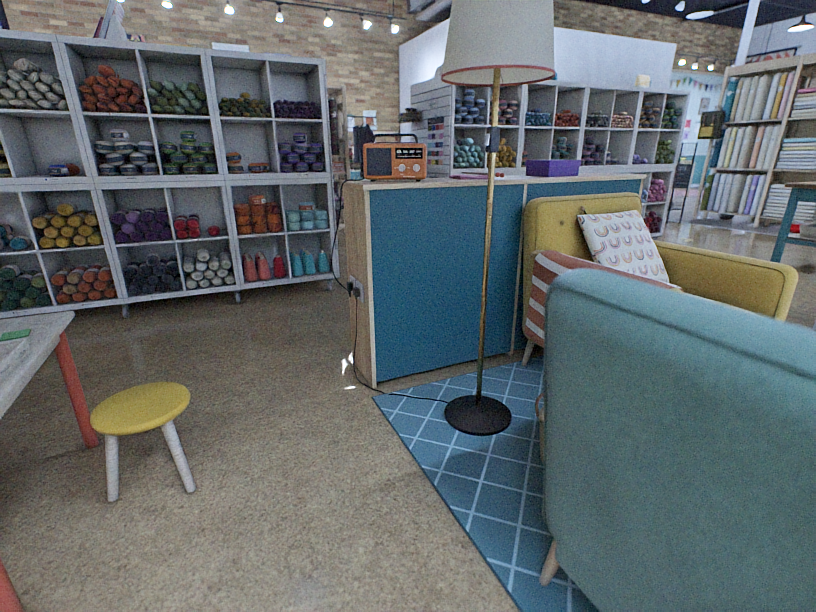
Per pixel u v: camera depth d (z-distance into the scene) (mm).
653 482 635
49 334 1297
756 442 486
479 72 1484
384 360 1966
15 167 2441
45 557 1169
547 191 2062
